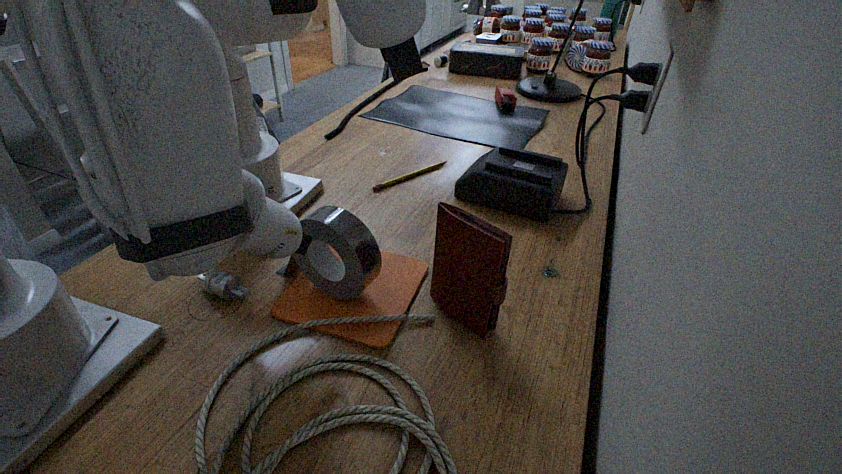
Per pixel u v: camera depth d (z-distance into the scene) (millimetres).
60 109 1759
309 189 662
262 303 490
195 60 218
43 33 204
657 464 241
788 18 231
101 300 485
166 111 217
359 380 412
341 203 667
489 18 1610
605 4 1612
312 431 361
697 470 193
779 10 247
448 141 869
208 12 471
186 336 448
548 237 613
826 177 157
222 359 427
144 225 230
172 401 388
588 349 452
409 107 1010
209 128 236
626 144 833
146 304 482
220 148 247
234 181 266
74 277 514
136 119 212
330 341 449
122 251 250
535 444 368
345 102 3655
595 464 383
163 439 360
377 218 637
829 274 141
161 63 207
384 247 581
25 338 337
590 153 846
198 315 472
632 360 354
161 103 214
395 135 884
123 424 370
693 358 231
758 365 167
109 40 195
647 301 358
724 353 198
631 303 414
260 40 529
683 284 280
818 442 126
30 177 2181
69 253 1943
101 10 194
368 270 447
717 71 339
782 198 184
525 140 882
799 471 130
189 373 412
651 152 533
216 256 283
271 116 3343
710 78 354
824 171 159
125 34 197
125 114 209
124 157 206
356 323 463
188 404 387
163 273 286
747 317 186
